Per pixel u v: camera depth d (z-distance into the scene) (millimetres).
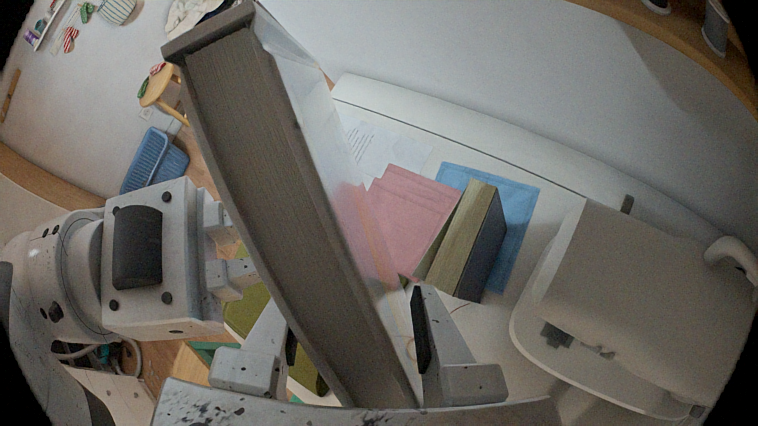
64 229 146
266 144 67
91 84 1491
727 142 208
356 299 79
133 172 1947
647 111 295
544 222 474
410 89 624
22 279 121
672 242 179
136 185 1990
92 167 1707
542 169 496
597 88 327
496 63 407
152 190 175
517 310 375
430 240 526
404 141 598
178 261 156
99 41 1405
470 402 69
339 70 707
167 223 165
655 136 319
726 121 190
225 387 65
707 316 140
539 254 464
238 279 169
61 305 128
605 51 268
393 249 544
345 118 660
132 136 1901
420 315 103
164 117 2057
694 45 121
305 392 528
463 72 473
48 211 1151
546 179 493
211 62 60
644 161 379
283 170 69
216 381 65
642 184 425
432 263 338
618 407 340
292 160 68
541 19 288
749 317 101
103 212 200
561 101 396
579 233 206
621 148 395
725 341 118
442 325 96
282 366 76
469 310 479
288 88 66
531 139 516
